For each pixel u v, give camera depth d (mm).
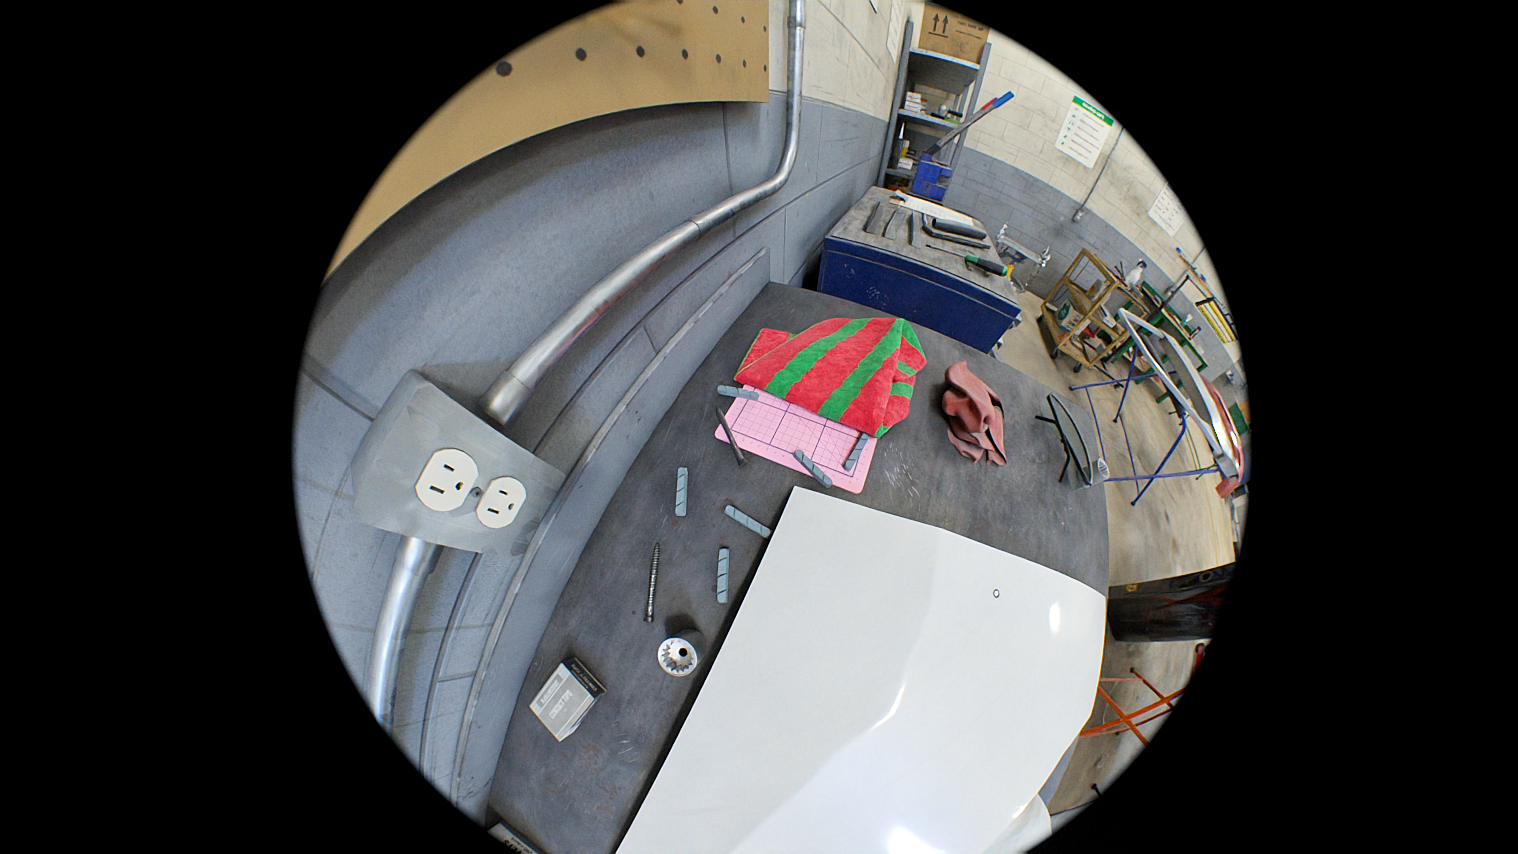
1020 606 177
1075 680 136
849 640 184
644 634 224
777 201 374
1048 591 182
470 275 88
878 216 579
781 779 127
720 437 316
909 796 105
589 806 121
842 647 182
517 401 127
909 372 340
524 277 121
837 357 330
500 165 66
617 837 103
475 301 98
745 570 256
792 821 104
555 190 105
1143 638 545
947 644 167
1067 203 1237
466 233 73
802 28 112
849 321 380
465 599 131
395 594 63
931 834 78
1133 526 1031
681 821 110
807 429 320
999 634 166
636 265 176
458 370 104
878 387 296
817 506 256
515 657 172
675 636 197
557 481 161
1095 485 284
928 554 207
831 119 371
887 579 204
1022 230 1752
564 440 210
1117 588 814
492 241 90
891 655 169
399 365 68
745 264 376
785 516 258
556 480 160
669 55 74
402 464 61
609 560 255
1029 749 107
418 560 78
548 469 151
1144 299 1292
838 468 299
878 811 102
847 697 158
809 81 234
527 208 97
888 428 304
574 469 226
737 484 295
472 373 114
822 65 224
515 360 141
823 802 112
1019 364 1636
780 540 244
